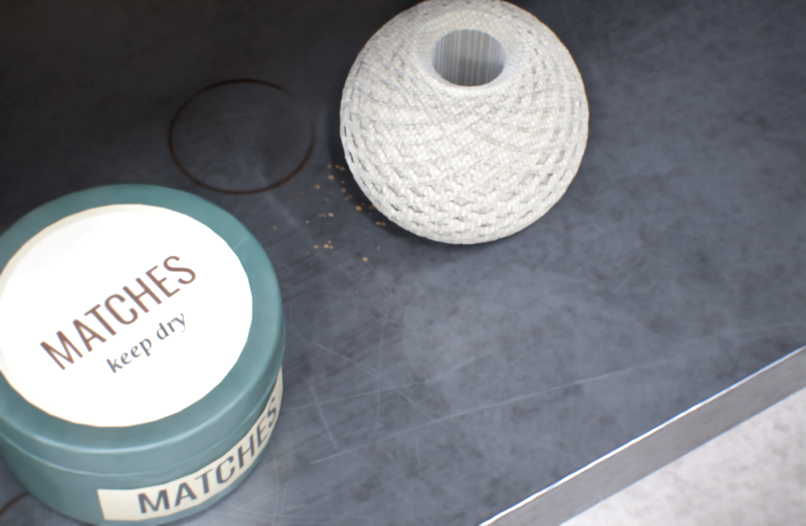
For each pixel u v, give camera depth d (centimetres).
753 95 66.8
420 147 57.8
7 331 54.5
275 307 55.1
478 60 60.6
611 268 62.5
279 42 67.9
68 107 66.0
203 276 55.7
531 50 58.6
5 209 63.5
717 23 68.8
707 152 65.3
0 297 55.2
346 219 63.5
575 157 60.0
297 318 61.2
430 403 59.4
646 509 68.5
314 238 63.0
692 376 60.2
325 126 65.7
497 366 60.3
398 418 59.1
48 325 54.7
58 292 55.3
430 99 57.6
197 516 57.1
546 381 60.0
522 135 57.8
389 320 61.2
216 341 54.5
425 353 60.5
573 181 64.5
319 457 58.3
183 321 54.8
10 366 53.9
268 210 63.6
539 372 60.1
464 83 61.7
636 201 64.1
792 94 66.9
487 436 58.8
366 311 61.4
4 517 56.9
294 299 61.6
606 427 59.0
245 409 54.0
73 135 65.3
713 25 68.7
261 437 56.9
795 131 65.9
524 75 58.1
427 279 62.1
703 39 68.3
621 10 69.0
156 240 56.4
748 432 70.4
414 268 62.4
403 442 58.6
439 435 58.8
